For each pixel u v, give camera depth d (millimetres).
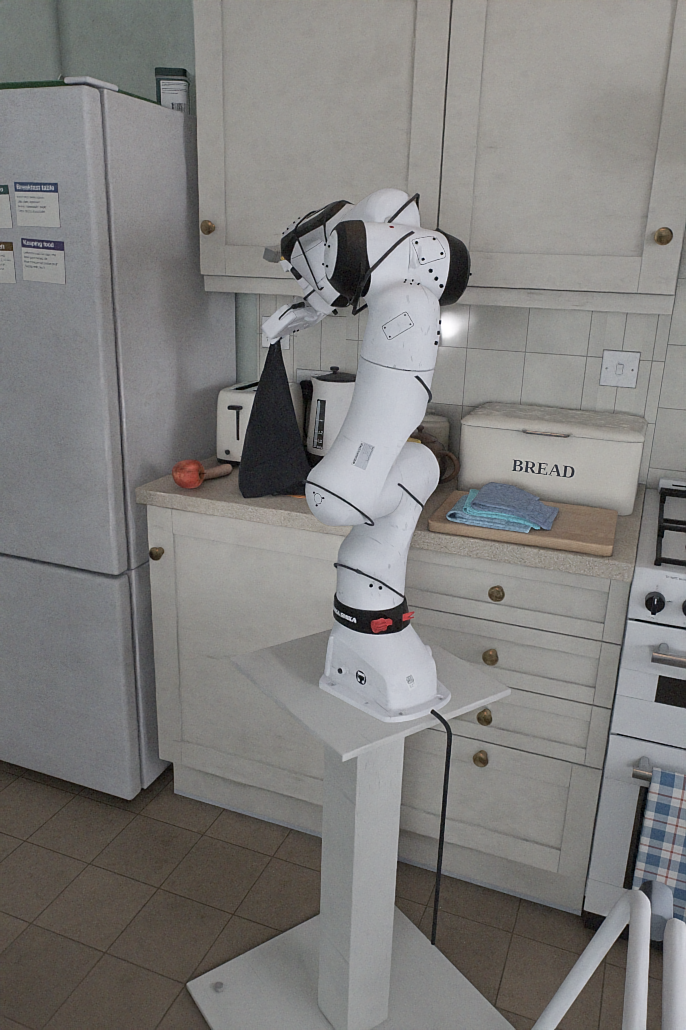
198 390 2144
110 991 1625
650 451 1994
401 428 1150
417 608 1712
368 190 1779
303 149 1807
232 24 1787
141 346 1883
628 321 1930
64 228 1702
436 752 1796
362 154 1762
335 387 2010
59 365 1808
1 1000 1599
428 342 1113
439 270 1151
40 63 2225
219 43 1802
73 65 2286
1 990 1620
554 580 1582
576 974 615
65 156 1653
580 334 1978
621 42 1525
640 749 1583
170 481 1911
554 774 1702
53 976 1655
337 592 1288
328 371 2256
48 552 1980
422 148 1704
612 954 1749
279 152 1829
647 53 1515
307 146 1801
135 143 1759
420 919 1825
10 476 1956
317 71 1748
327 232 1345
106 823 2099
